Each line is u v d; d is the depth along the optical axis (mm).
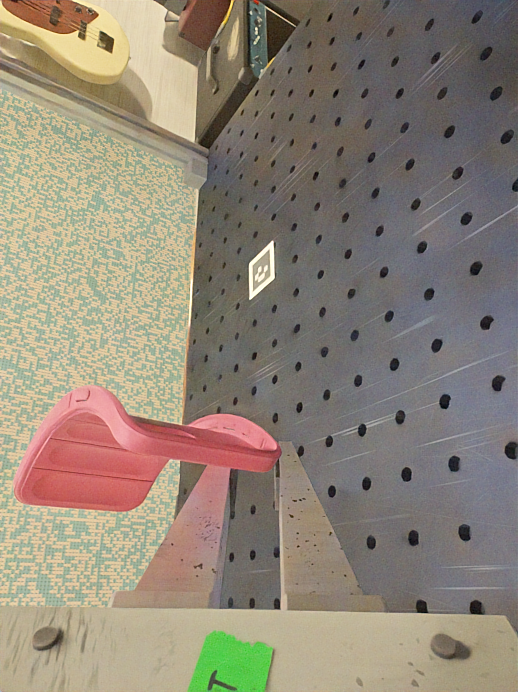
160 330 940
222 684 118
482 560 380
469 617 137
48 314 841
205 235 1004
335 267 617
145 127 1032
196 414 852
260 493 642
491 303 423
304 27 840
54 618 135
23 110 951
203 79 2038
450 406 433
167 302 966
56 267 873
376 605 154
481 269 453
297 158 759
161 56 2213
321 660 124
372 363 525
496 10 493
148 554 795
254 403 704
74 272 887
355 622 135
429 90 547
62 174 942
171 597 156
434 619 136
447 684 119
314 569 173
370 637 130
